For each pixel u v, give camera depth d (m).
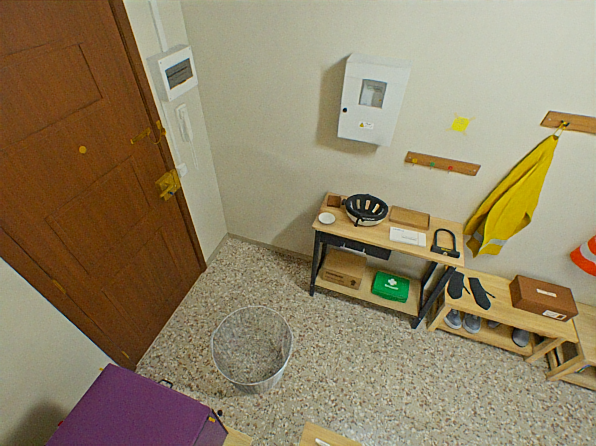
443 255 1.786
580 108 1.370
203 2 1.614
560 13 1.190
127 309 1.892
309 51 1.598
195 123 2.055
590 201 1.625
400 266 2.465
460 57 1.394
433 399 2.022
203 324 2.363
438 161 1.746
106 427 0.990
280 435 1.865
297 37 1.572
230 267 2.754
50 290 1.359
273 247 2.872
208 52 1.793
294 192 2.314
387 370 2.148
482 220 1.913
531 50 1.293
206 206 2.471
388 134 1.613
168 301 2.294
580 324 1.970
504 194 1.607
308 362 2.176
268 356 2.200
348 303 2.518
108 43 1.332
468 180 1.778
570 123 1.408
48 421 1.543
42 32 1.088
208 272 2.710
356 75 1.469
